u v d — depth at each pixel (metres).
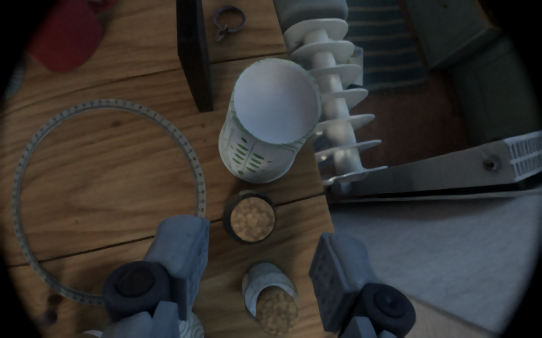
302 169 0.252
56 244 0.207
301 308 0.237
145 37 0.241
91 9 0.209
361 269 0.060
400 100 1.163
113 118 0.228
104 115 0.227
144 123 0.232
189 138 0.237
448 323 0.135
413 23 1.231
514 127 0.940
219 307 0.225
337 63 0.514
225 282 0.229
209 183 0.236
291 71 0.148
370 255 0.287
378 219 0.493
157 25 0.244
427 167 0.496
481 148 0.367
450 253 0.227
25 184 0.207
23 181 0.207
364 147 0.469
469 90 1.130
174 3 0.249
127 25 0.239
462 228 0.292
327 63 0.451
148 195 0.226
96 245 0.214
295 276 0.240
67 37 0.188
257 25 0.261
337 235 0.071
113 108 0.227
